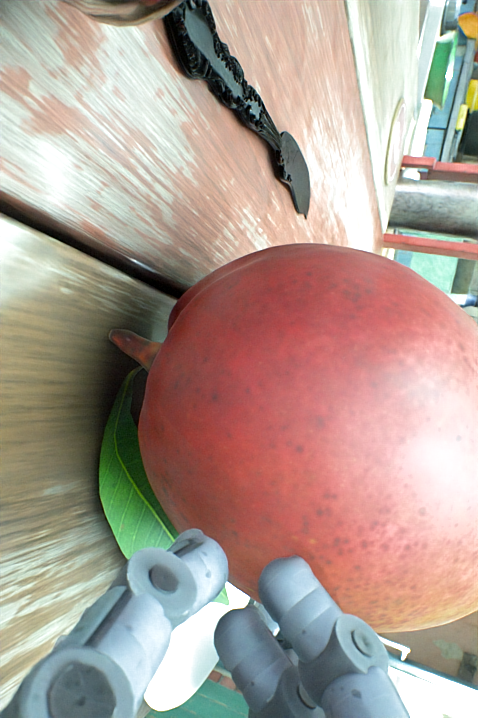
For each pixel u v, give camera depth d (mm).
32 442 125
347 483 102
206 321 116
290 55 227
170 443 115
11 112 99
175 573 78
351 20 306
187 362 113
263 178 229
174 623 73
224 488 109
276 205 253
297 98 247
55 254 118
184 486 117
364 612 121
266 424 102
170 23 136
